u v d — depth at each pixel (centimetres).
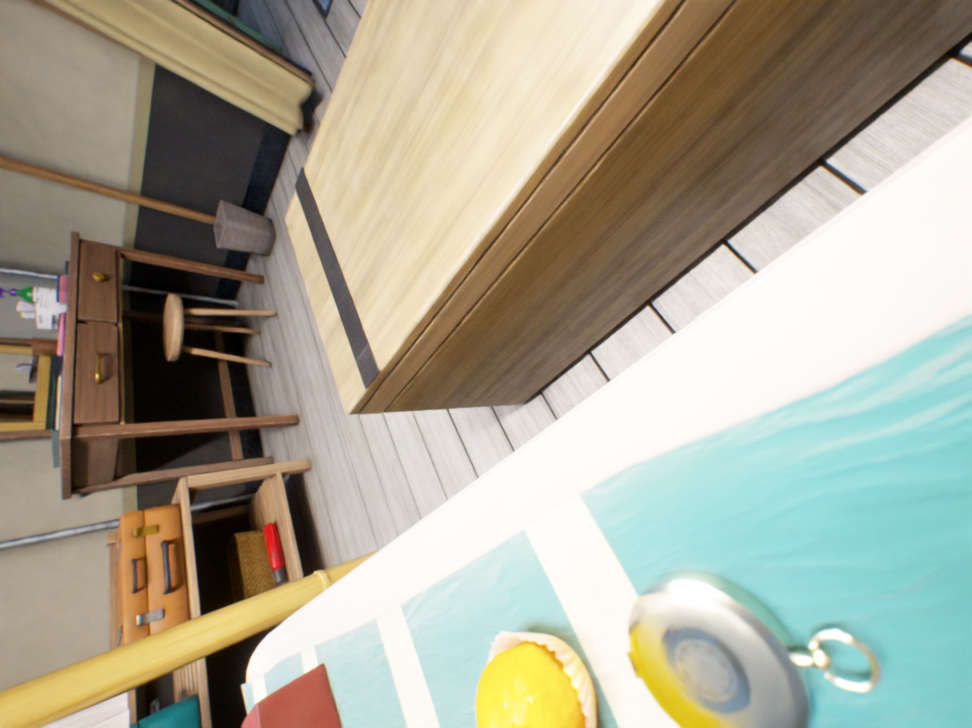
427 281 39.9
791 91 36.6
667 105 31.4
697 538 12.4
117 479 153.3
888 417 9.4
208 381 211.1
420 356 47.4
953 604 8.7
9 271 178.3
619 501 14.3
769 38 30.3
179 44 129.3
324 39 164.2
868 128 48.9
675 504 12.9
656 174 38.1
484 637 18.7
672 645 11.6
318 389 161.5
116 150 162.6
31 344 161.5
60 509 145.7
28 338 170.9
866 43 35.7
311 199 60.5
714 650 10.8
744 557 11.5
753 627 10.3
